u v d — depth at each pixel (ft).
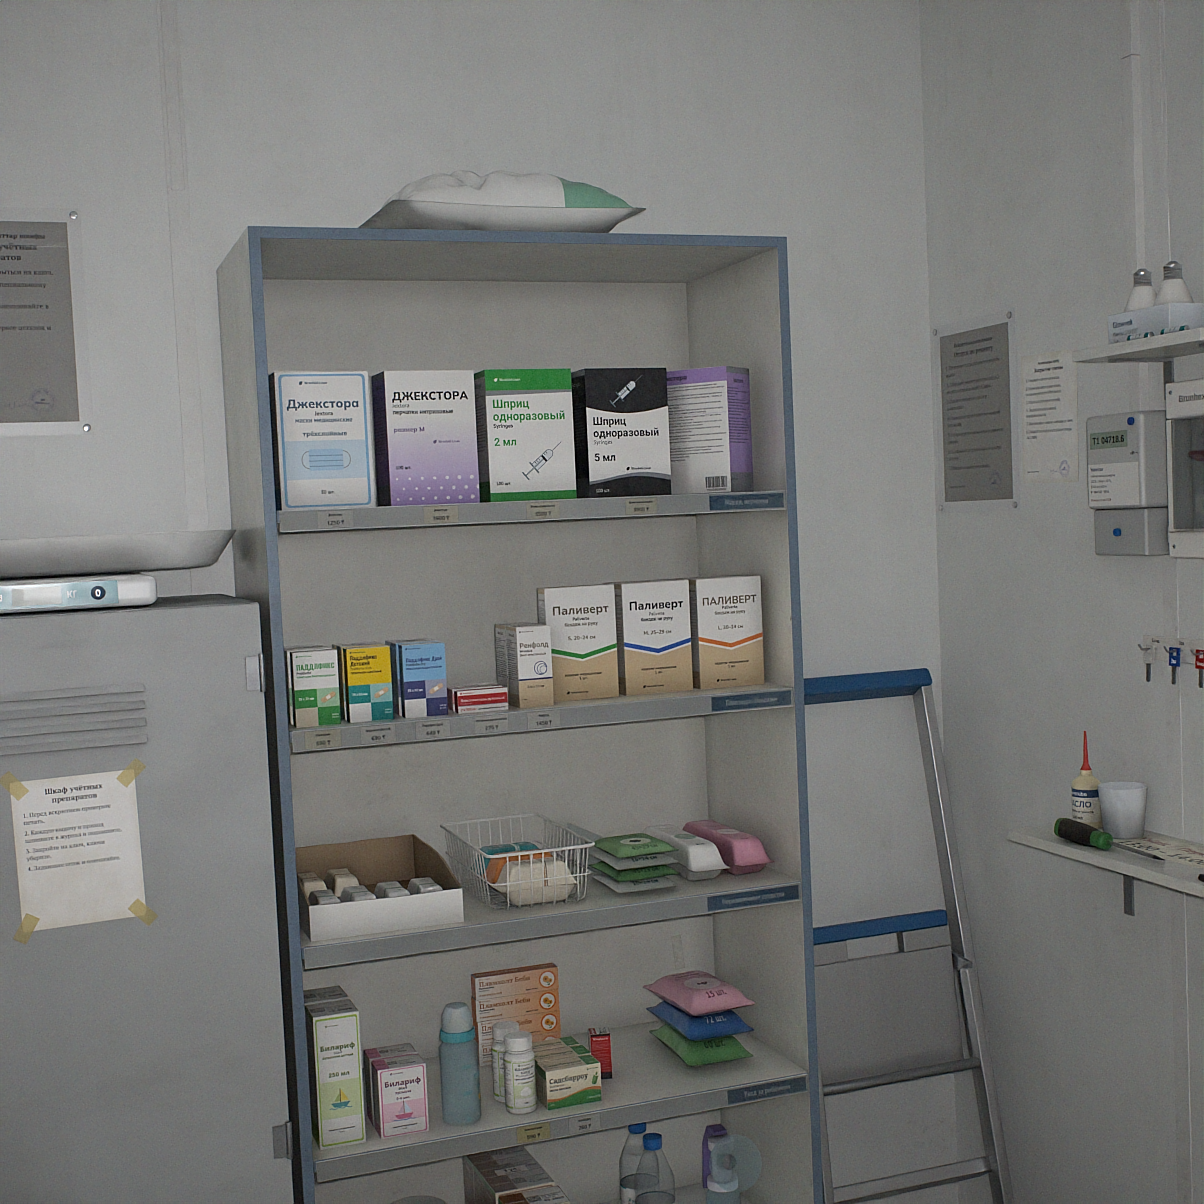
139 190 7.931
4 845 6.522
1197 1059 7.687
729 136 9.013
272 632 7.056
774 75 9.093
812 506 9.287
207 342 8.073
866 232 9.336
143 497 7.996
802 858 8.009
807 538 9.284
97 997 6.672
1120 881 8.151
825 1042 8.850
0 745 6.501
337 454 7.240
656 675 7.954
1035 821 8.813
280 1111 6.956
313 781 8.298
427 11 8.392
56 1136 6.638
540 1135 7.579
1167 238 7.515
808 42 9.158
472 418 7.454
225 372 7.967
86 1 7.810
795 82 9.140
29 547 6.870
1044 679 8.653
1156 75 7.504
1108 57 7.840
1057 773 8.596
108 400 7.920
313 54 8.197
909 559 9.523
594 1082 7.796
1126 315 7.433
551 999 8.507
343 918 7.317
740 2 9.003
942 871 9.349
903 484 9.489
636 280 8.718
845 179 9.275
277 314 8.139
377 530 8.361
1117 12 7.757
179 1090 6.804
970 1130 9.640
